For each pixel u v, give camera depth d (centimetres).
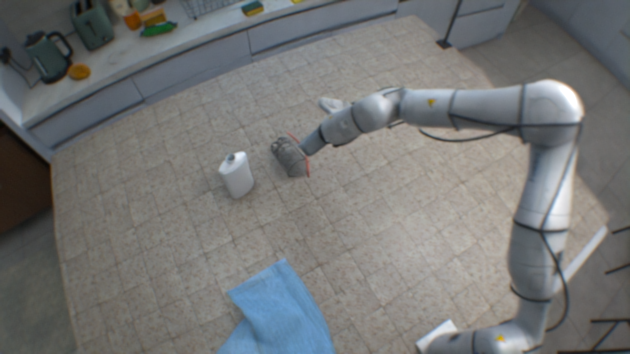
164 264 84.8
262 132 106.7
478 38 254.3
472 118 40.9
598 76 263.3
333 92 115.7
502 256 85.5
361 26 177.2
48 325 149.3
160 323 76.9
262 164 100.6
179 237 88.8
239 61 155.5
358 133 66.2
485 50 267.7
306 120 109.2
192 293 81.2
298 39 168.9
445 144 104.9
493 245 87.3
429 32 136.8
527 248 39.8
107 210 92.6
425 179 98.2
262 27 145.0
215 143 104.7
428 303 79.9
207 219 91.6
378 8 170.7
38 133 119.1
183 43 127.7
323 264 85.5
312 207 93.6
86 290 80.0
